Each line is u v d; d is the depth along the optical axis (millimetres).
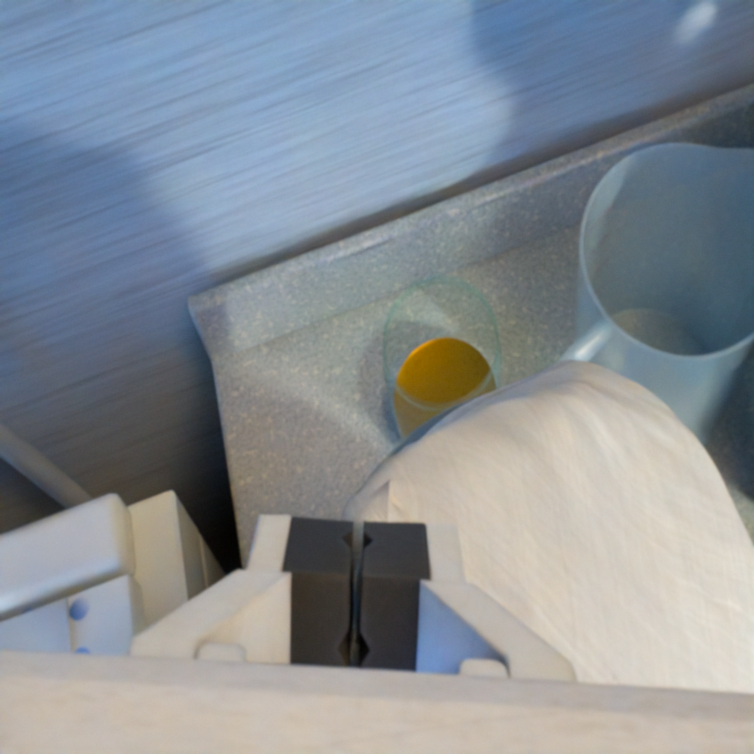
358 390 671
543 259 691
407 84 585
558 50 600
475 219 657
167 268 649
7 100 513
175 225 620
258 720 82
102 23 494
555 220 684
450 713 84
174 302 678
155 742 79
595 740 81
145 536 624
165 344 712
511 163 669
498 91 612
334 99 577
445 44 570
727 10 617
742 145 681
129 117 544
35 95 516
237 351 694
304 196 634
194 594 628
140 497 874
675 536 261
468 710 84
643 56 626
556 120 648
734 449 616
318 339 692
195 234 632
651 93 656
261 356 693
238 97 555
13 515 834
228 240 645
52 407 731
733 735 83
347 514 143
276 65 546
